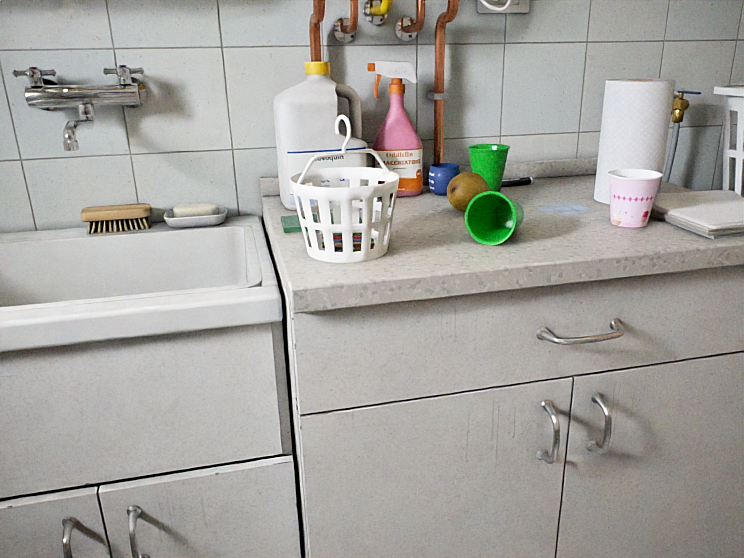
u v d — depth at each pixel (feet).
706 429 3.791
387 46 4.368
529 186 4.653
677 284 3.364
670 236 3.406
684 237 3.385
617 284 3.268
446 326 3.103
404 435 3.264
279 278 3.403
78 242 4.010
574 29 4.652
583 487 3.705
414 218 3.836
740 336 3.602
